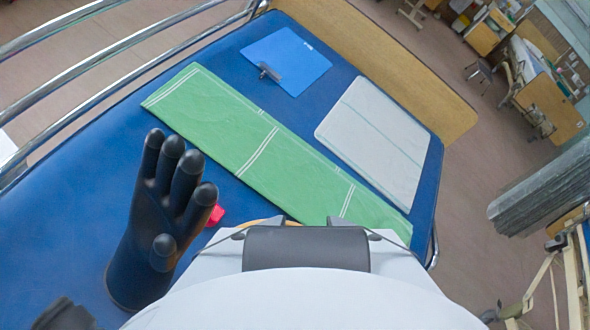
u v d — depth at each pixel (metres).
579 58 5.001
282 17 1.348
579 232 1.626
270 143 0.920
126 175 0.689
